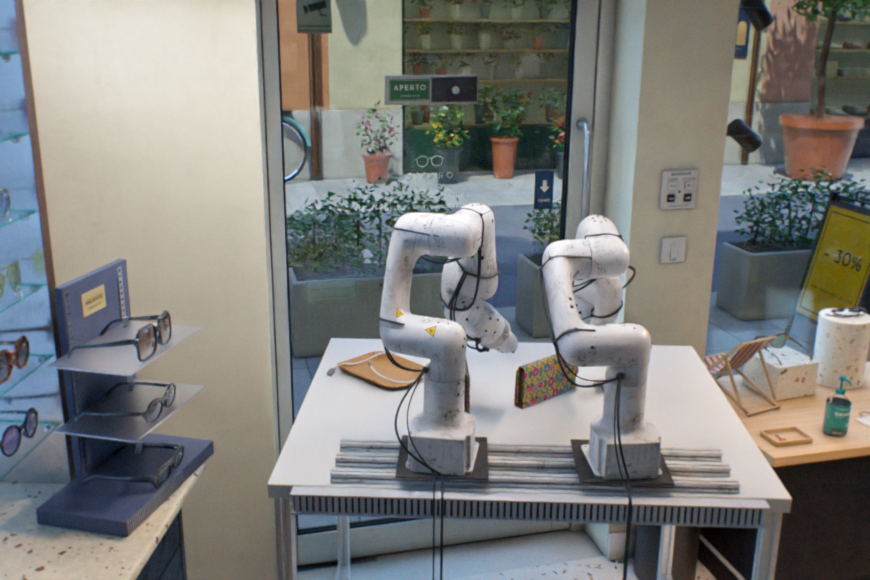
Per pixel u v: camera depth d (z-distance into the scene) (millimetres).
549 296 1786
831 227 5100
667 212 2818
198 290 2168
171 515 1635
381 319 1772
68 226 2054
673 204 2802
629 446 1726
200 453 1793
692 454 1870
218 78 2046
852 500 2807
